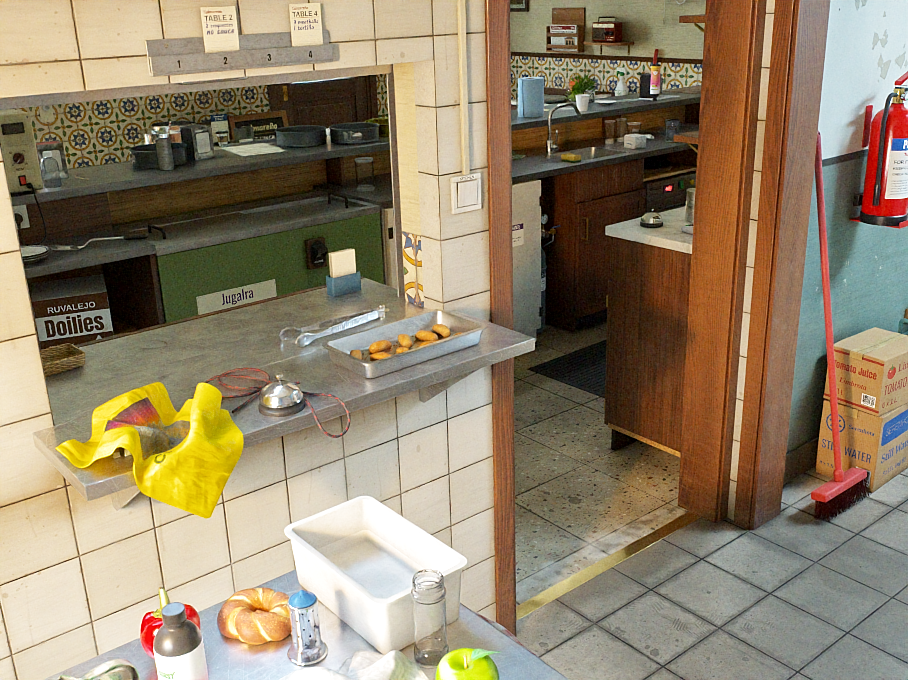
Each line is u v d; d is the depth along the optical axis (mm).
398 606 1266
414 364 1946
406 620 1285
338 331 2135
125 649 1319
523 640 2714
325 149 4327
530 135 5280
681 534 3210
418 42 2020
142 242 3530
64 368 1968
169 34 1684
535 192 4618
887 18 3179
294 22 1820
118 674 1205
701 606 2837
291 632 1280
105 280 3960
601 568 3034
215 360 2011
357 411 2163
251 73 1799
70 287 3600
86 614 1860
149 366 1990
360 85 8344
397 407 2236
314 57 1858
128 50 1646
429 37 2035
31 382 1681
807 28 2697
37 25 1545
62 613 1828
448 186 2169
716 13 2791
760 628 2732
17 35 1530
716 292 3031
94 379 1931
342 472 2179
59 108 6815
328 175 4502
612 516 3332
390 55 1984
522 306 4756
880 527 3213
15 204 3500
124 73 1651
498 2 2114
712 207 2965
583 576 2996
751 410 3095
